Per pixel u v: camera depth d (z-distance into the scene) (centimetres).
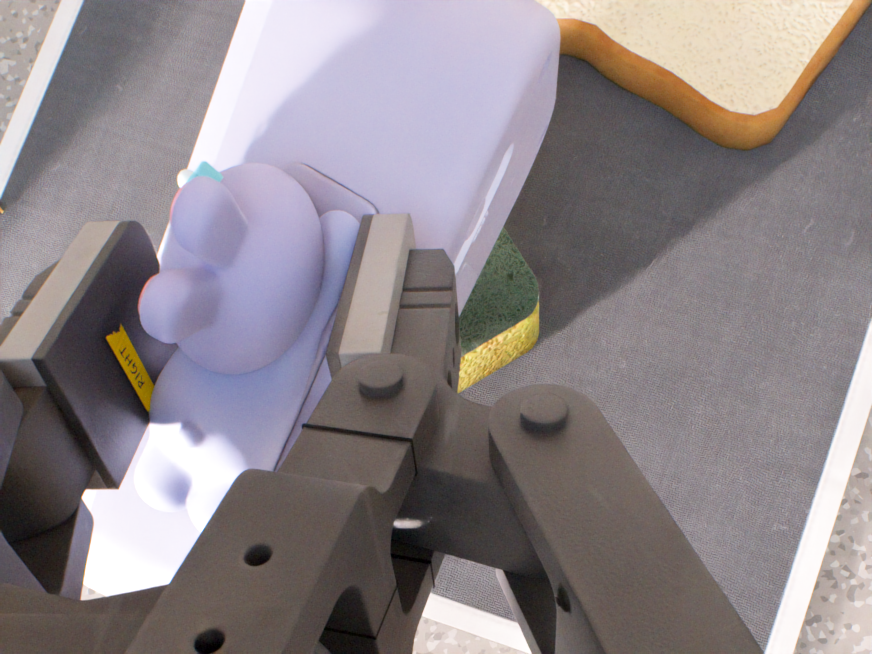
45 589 9.7
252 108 12.1
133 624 7.0
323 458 8.0
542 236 26.4
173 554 14.7
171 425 11.8
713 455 25.1
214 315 10.4
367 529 7.3
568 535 7.2
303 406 13.6
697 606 6.6
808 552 24.6
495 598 25.2
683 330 25.7
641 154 26.5
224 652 6.0
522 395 8.5
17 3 29.4
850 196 25.7
